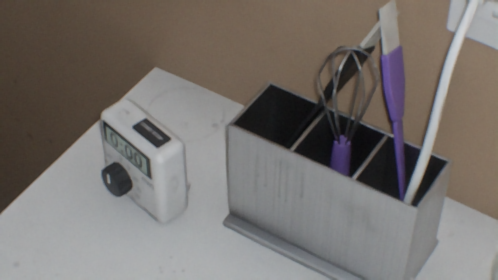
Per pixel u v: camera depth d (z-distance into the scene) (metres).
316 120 0.742
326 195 0.726
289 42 0.821
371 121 0.824
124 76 0.973
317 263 0.773
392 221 0.703
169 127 0.881
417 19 0.732
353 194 0.709
